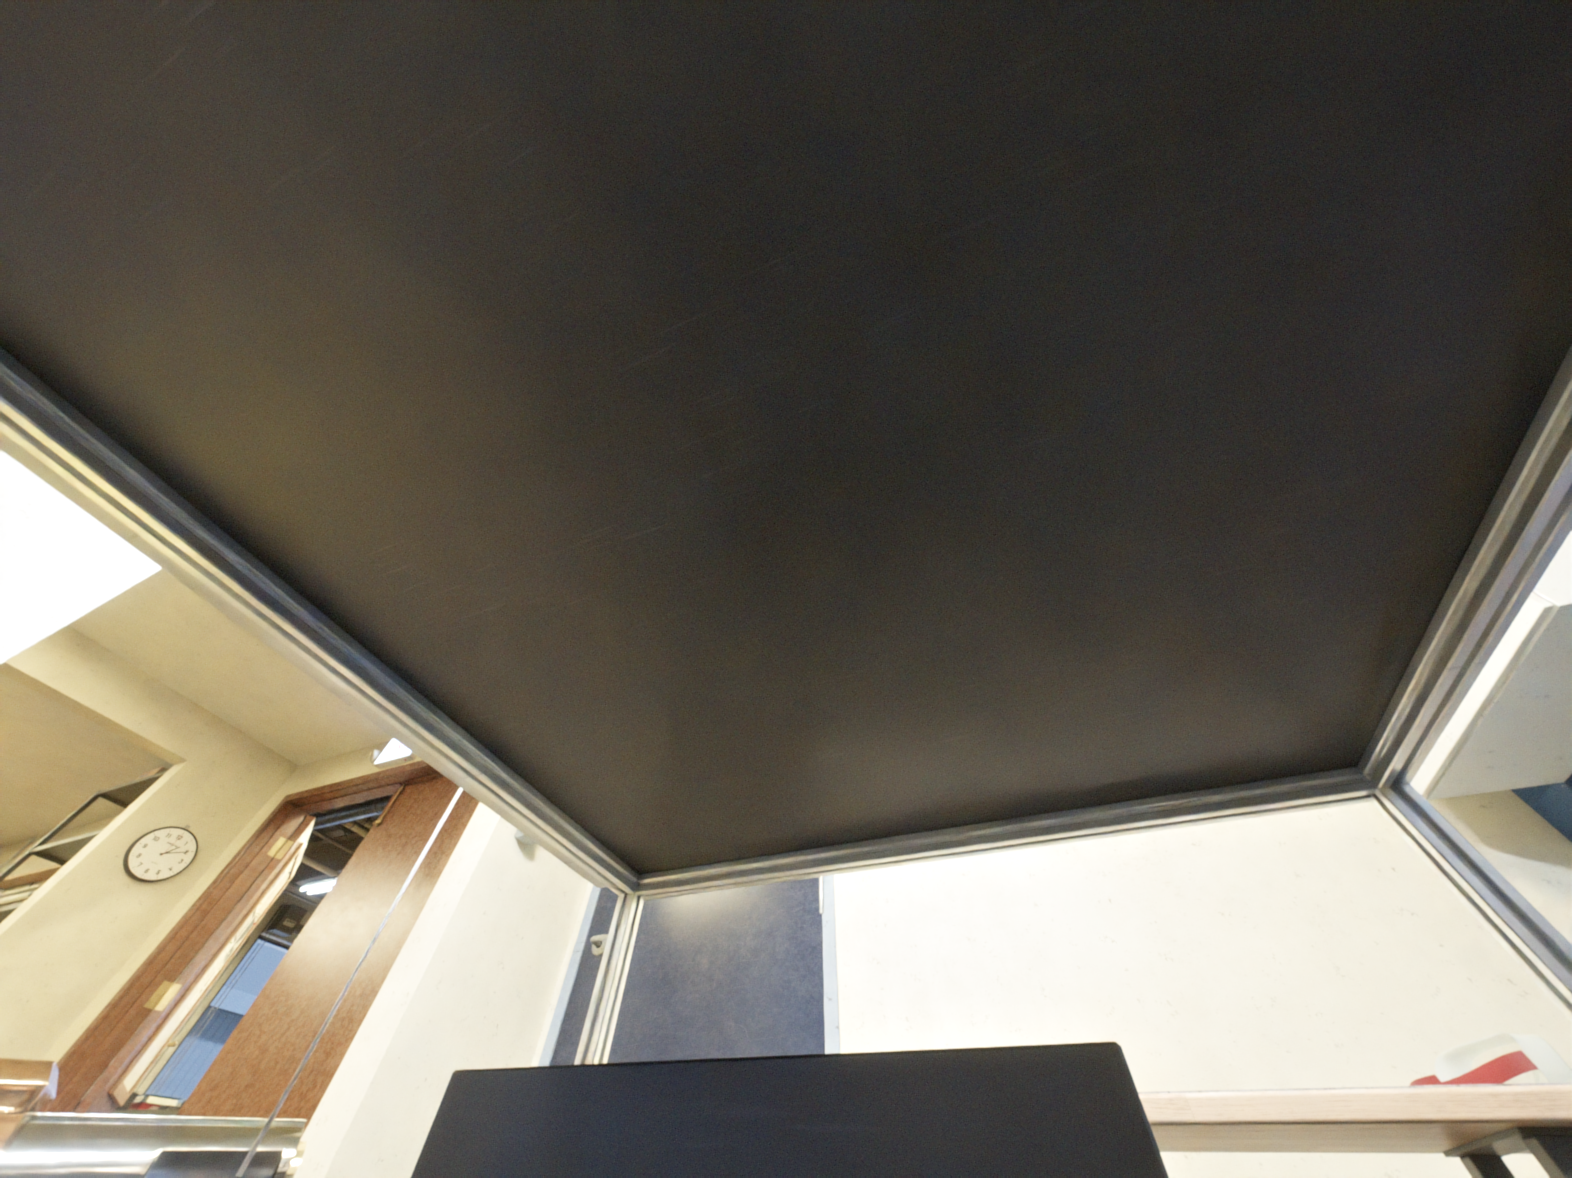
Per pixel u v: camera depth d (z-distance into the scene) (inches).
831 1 10.21
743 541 18.17
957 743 24.94
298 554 19.21
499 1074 10.61
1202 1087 43.55
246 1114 79.12
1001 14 10.24
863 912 63.66
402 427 16.00
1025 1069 7.86
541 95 11.21
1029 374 14.40
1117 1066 7.53
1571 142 11.10
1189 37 10.34
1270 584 18.52
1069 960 52.91
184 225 12.92
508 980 65.38
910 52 10.61
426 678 23.33
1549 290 12.76
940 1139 7.64
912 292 13.27
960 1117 7.74
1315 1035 43.33
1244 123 11.09
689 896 73.94
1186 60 10.54
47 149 12.08
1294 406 14.68
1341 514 16.72
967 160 11.63
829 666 21.93
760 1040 57.87
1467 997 41.83
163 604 112.15
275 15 10.60
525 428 15.88
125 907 114.20
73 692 115.43
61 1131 36.08
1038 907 57.25
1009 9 10.20
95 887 111.16
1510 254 12.34
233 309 14.08
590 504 17.46
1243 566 18.08
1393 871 48.79
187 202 12.62
